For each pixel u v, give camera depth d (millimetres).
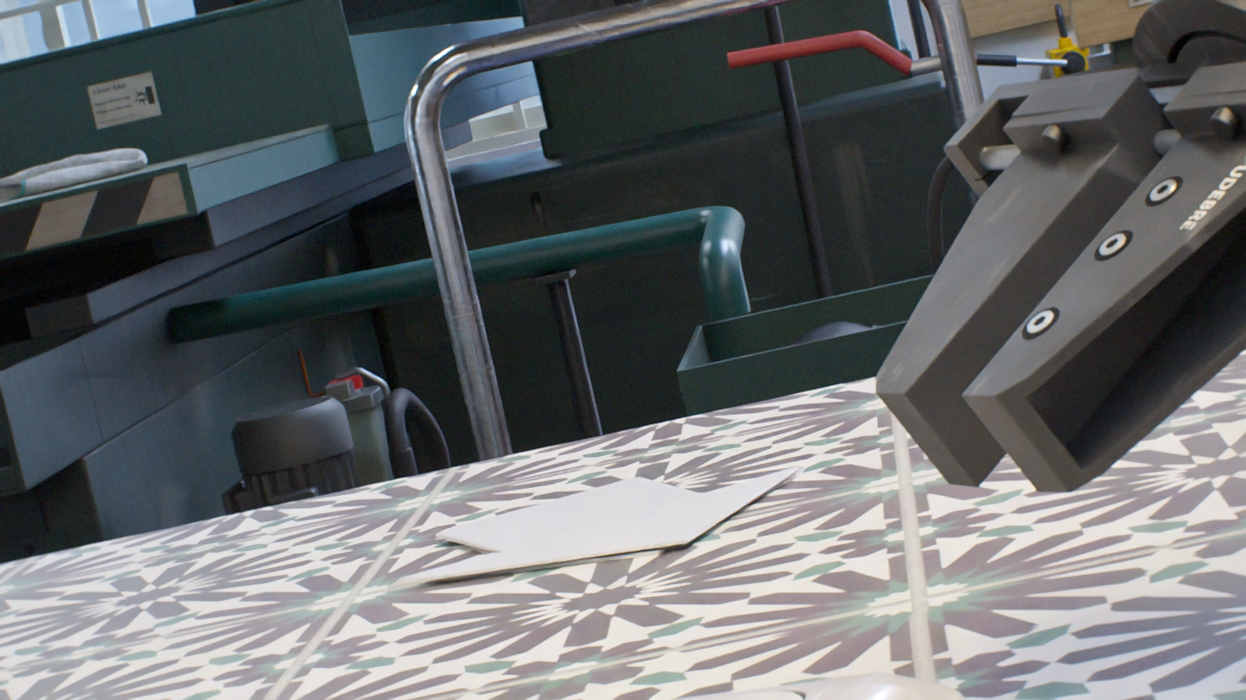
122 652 889
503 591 847
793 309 3144
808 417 1054
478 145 7093
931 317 573
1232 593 641
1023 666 620
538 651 751
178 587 992
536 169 4485
